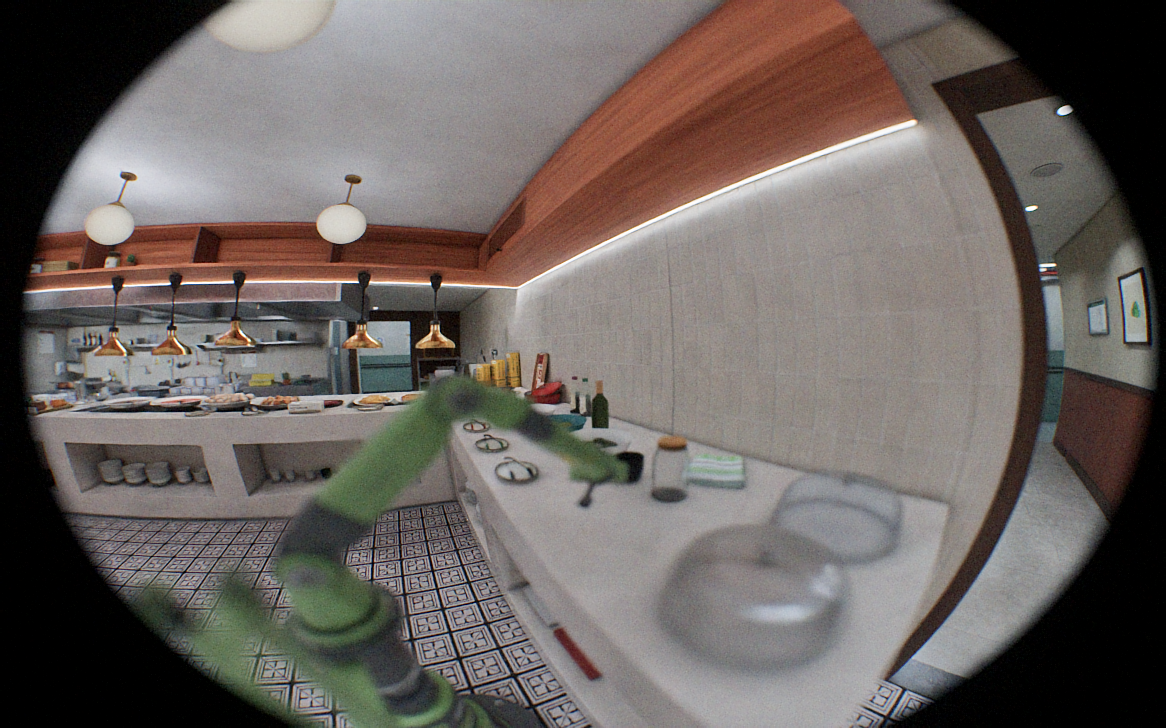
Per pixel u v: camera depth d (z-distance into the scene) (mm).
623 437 1101
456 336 6443
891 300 598
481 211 1820
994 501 338
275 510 1279
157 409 1100
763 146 678
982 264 401
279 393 3023
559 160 1156
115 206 479
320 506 240
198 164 680
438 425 328
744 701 140
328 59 449
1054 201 693
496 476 870
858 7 264
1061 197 630
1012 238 328
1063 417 1235
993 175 319
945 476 456
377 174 1202
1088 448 754
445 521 1639
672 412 1291
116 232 520
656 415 1376
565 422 1358
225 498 1114
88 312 1616
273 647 62
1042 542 514
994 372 394
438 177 1331
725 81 455
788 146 658
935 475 477
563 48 577
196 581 553
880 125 470
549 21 465
